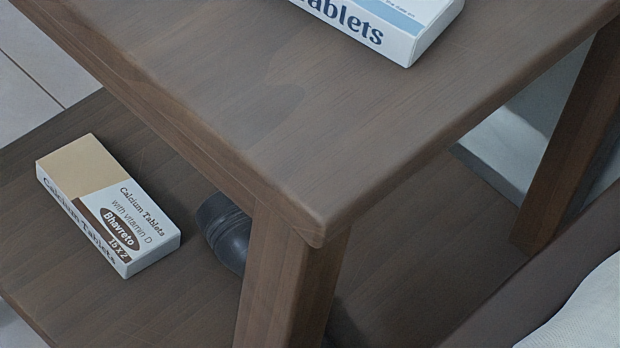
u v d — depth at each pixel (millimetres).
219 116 521
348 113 531
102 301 883
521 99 967
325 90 537
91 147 942
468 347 614
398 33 540
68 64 1265
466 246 954
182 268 909
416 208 971
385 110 535
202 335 876
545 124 963
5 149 955
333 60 549
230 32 552
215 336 877
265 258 573
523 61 564
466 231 963
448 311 915
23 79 1245
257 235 567
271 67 542
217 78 534
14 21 1292
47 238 910
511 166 1017
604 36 785
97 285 891
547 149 878
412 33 537
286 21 560
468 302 922
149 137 981
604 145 853
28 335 1068
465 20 576
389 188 523
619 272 560
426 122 533
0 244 902
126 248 889
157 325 877
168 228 905
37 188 937
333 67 547
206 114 521
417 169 535
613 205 682
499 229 968
